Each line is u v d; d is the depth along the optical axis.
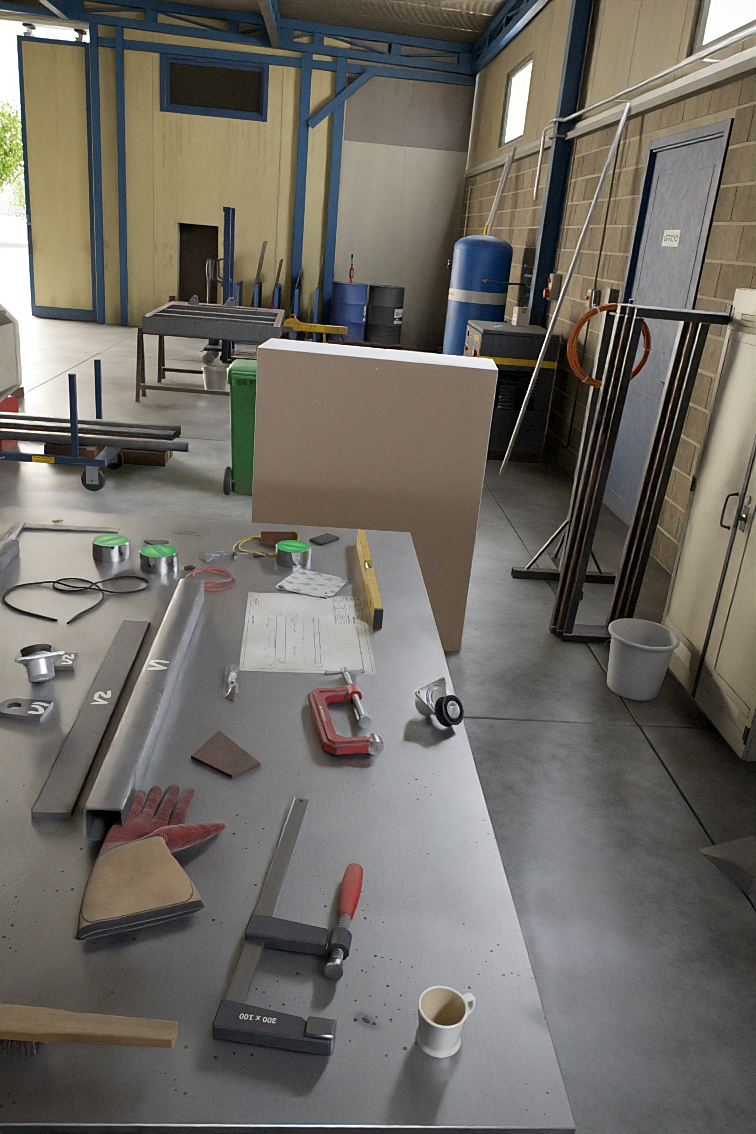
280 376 3.569
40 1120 0.890
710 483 3.575
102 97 13.239
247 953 1.098
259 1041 0.986
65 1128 0.890
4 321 4.200
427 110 13.547
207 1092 0.934
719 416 3.532
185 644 1.841
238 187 13.798
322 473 3.704
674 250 5.496
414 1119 0.925
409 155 13.765
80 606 2.049
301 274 14.325
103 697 1.656
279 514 3.781
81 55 13.041
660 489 3.825
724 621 3.375
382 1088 0.956
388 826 1.382
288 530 2.586
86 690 1.693
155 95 13.268
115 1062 0.958
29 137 13.399
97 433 5.876
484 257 9.134
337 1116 0.921
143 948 1.110
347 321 13.684
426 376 3.534
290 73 13.260
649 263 5.905
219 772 1.479
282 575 2.340
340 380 3.560
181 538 2.543
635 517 3.973
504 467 7.077
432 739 1.634
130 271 14.164
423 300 14.582
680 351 3.625
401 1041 1.014
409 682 1.837
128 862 1.201
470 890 1.261
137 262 14.120
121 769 1.363
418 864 1.304
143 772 1.419
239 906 1.192
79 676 1.742
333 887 1.243
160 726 1.567
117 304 14.338
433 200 14.025
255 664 1.851
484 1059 1.001
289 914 1.186
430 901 1.233
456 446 3.629
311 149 13.657
